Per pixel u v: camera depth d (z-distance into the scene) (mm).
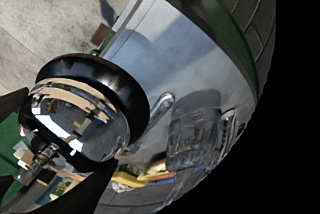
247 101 70
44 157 63
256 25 248
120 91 77
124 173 243
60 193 502
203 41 117
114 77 80
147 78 167
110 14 1113
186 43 128
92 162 56
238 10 428
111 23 1135
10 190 1078
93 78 84
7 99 81
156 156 210
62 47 1468
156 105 163
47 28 1470
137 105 74
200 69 125
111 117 66
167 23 134
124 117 67
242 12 387
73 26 1317
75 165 59
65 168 63
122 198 323
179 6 135
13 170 1337
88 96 72
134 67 171
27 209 953
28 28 1599
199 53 122
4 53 2033
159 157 207
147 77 166
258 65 161
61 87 80
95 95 72
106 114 67
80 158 57
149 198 204
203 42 117
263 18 194
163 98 155
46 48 1581
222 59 105
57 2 1305
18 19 1624
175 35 133
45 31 1497
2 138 1715
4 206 913
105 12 1128
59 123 64
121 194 360
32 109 75
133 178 234
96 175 59
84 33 1288
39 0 1391
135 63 169
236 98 91
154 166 170
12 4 1584
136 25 152
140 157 236
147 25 146
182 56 135
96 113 66
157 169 159
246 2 363
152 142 201
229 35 222
